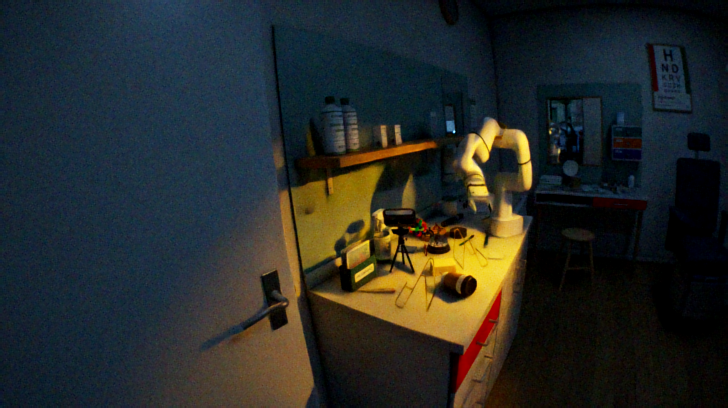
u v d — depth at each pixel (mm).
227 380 573
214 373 550
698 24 1223
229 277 579
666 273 1853
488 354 999
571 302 1921
